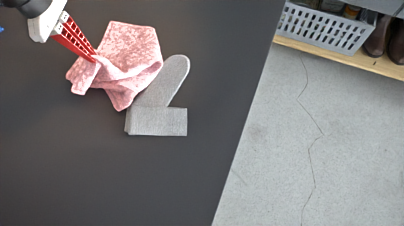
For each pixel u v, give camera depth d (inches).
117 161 27.07
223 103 29.69
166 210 25.52
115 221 25.05
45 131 28.00
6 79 30.04
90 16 33.48
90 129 28.20
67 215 25.13
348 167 63.10
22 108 28.85
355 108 68.65
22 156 27.00
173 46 32.21
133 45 31.70
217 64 31.47
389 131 66.63
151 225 25.01
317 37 64.28
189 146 27.83
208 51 32.09
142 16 33.70
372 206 60.06
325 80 71.38
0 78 30.06
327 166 63.05
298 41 65.00
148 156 27.34
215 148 27.82
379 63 63.34
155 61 29.76
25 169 26.54
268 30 33.44
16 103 29.04
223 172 26.96
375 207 60.00
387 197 60.86
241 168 62.34
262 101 68.67
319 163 63.26
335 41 61.32
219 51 32.13
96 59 27.96
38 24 22.60
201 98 29.84
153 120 28.21
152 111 28.54
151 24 33.29
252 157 63.35
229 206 59.25
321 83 71.02
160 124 28.24
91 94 29.65
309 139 65.33
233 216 58.52
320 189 61.10
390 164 63.63
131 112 28.32
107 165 26.90
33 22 22.75
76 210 25.31
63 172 26.54
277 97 69.19
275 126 66.31
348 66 73.14
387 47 64.34
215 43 32.53
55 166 26.73
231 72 31.13
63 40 25.03
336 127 66.64
